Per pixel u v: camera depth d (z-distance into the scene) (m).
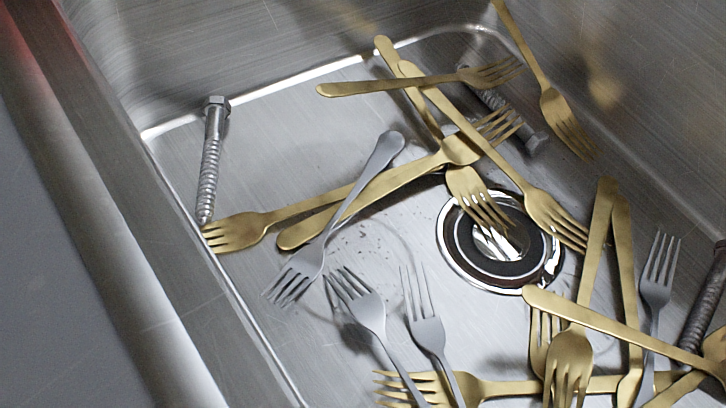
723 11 0.444
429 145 0.526
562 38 0.559
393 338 0.424
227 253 0.448
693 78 0.477
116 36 0.436
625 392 0.415
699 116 0.483
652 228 0.501
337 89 0.466
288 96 0.541
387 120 0.538
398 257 0.461
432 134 0.521
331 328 0.423
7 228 0.244
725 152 0.476
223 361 0.221
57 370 0.215
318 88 0.459
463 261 0.463
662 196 0.522
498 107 0.545
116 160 0.265
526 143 0.524
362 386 0.403
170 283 0.236
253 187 0.483
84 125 0.274
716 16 0.449
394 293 0.444
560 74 0.573
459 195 0.497
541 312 0.448
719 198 0.491
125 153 0.268
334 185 0.492
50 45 0.299
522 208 0.498
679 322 0.455
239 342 0.225
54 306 0.228
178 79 0.489
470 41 0.608
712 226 0.503
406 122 0.539
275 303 0.414
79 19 0.402
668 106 0.500
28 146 0.266
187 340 0.223
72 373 0.215
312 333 0.420
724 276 0.464
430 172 0.496
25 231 0.244
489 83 0.555
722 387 0.429
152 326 0.224
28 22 0.306
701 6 0.455
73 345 0.221
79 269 0.238
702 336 0.437
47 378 0.213
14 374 0.213
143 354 0.218
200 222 0.451
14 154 0.264
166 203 0.255
